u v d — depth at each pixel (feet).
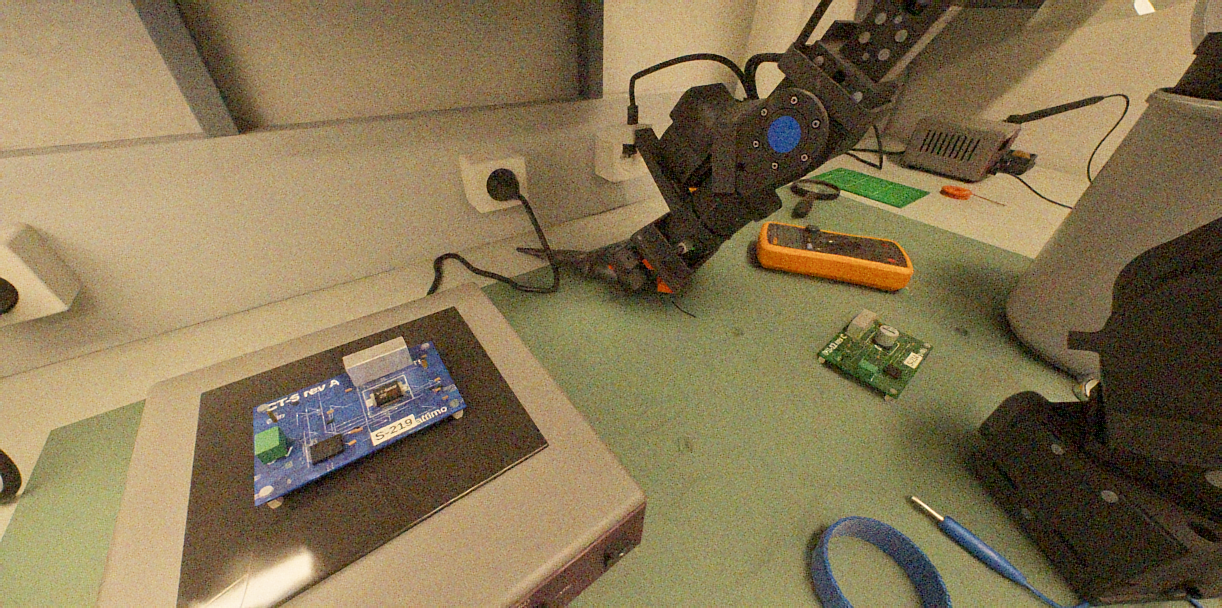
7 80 0.947
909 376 1.151
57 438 0.950
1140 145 1.022
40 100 0.987
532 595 0.567
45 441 0.950
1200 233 0.625
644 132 1.306
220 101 1.096
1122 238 1.042
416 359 0.859
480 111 1.518
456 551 0.595
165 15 0.972
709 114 1.066
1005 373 1.216
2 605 0.688
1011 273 1.711
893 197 2.406
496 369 0.884
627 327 1.345
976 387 1.166
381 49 1.336
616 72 1.906
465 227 1.707
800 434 1.017
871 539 0.804
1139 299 0.596
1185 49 2.437
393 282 1.537
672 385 1.140
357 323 1.014
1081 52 2.753
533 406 0.816
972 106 3.283
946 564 0.781
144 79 1.068
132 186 1.074
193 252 1.214
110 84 1.039
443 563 0.581
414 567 0.576
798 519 0.844
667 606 0.713
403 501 0.643
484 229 1.765
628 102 1.898
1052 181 2.775
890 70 0.785
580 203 2.017
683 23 1.999
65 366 1.143
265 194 1.251
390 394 0.768
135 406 1.030
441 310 1.051
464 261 1.622
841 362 1.191
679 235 1.269
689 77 2.189
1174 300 0.572
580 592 0.687
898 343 1.269
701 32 2.092
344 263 1.486
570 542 0.609
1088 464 0.722
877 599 0.731
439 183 1.553
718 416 1.056
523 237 1.871
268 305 1.399
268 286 1.375
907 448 0.992
